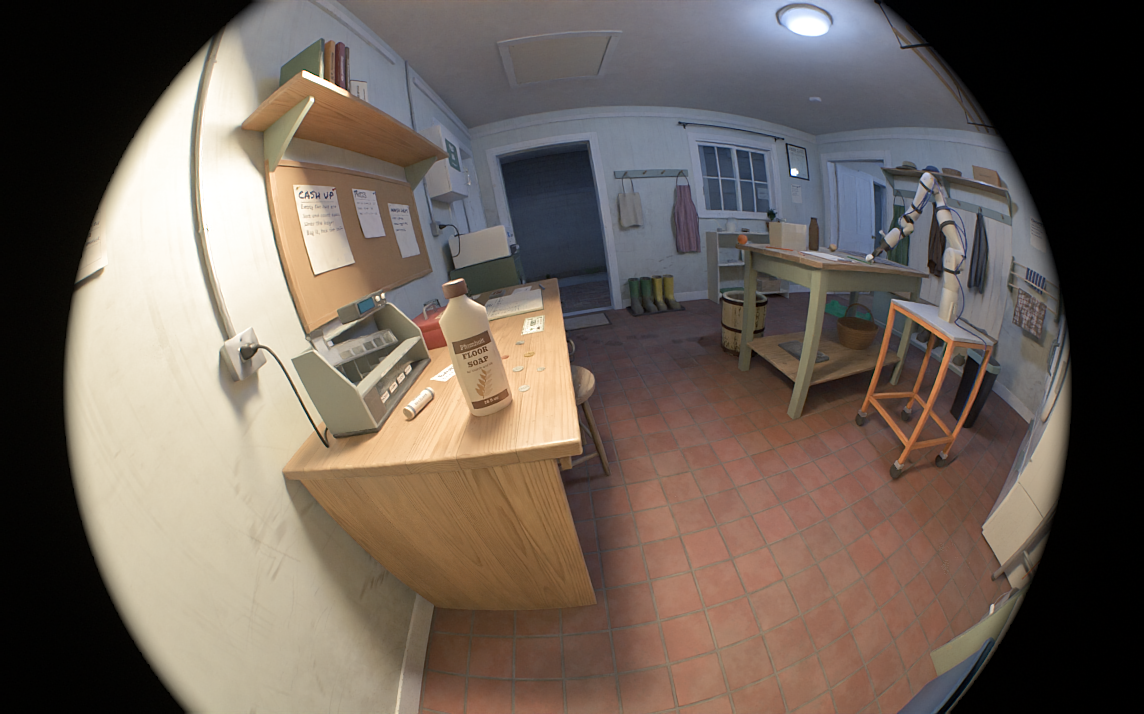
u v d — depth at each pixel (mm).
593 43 1015
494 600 746
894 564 497
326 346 451
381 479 449
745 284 1554
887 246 813
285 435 460
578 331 2952
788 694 348
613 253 3076
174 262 156
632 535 1002
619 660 610
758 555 794
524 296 1237
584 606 790
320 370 419
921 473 710
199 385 246
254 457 361
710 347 2204
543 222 5413
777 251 1130
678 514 1038
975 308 804
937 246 1040
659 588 798
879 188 3599
